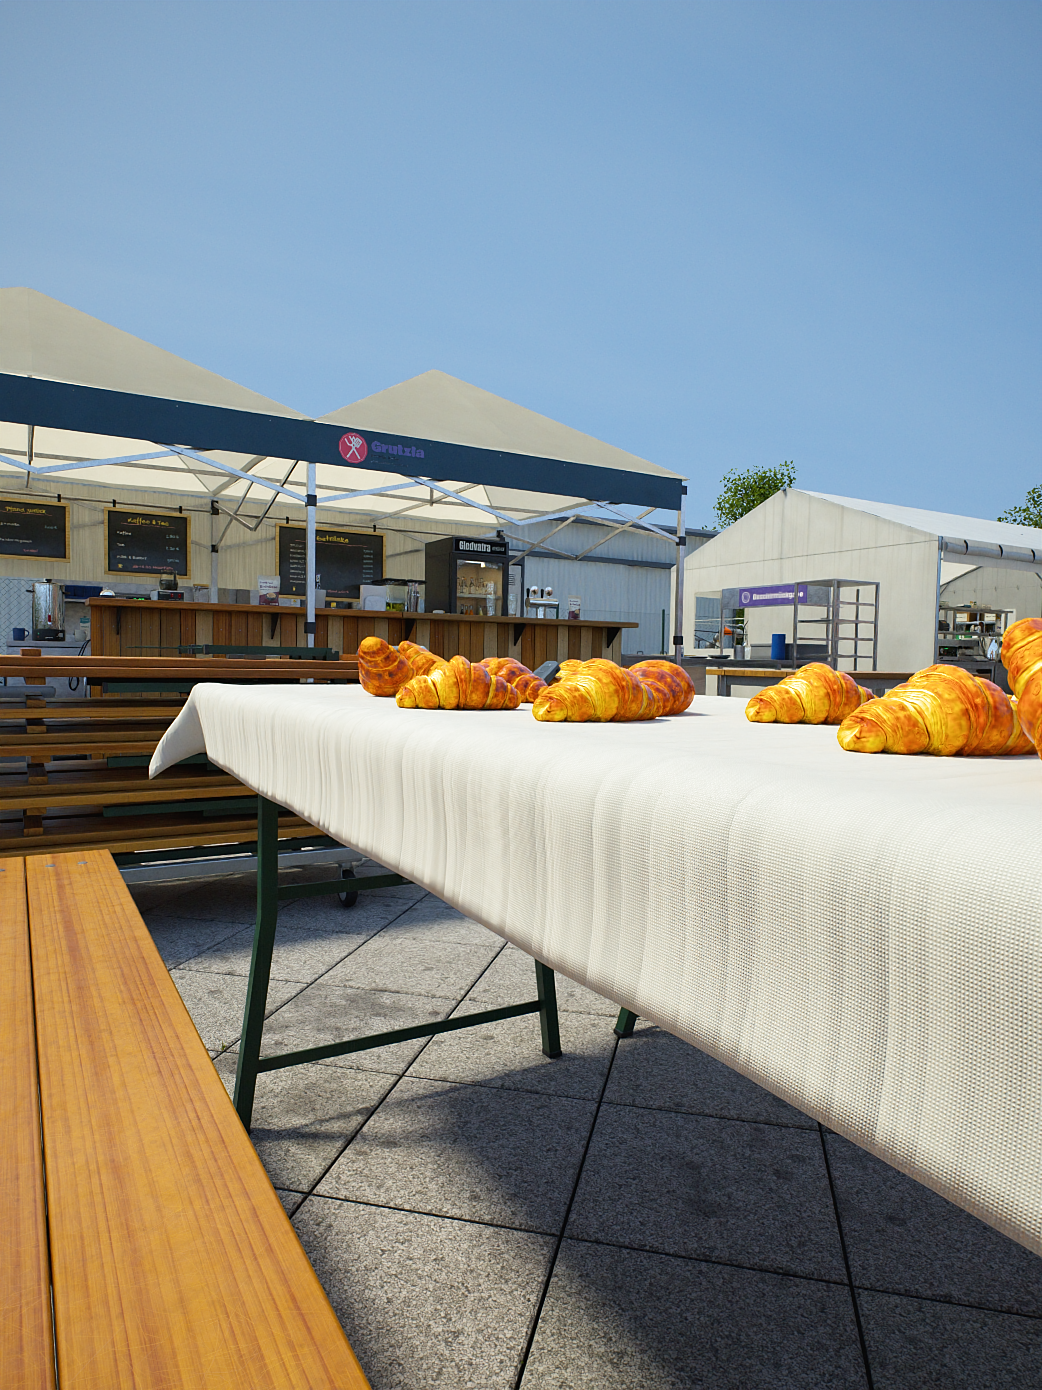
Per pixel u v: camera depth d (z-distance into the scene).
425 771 0.705
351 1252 1.224
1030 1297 1.162
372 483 8.134
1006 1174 0.293
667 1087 1.715
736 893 0.404
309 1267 0.514
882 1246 1.259
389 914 2.830
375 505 8.417
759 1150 1.500
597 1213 1.320
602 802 0.492
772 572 10.613
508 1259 1.216
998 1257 1.240
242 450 4.988
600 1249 1.239
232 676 2.659
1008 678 0.507
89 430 4.591
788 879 0.375
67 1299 0.485
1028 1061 0.287
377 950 2.482
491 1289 1.158
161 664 2.599
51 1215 0.558
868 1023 0.343
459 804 0.651
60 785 2.479
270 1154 1.459
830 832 0.361
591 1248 1.241
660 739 0.715
